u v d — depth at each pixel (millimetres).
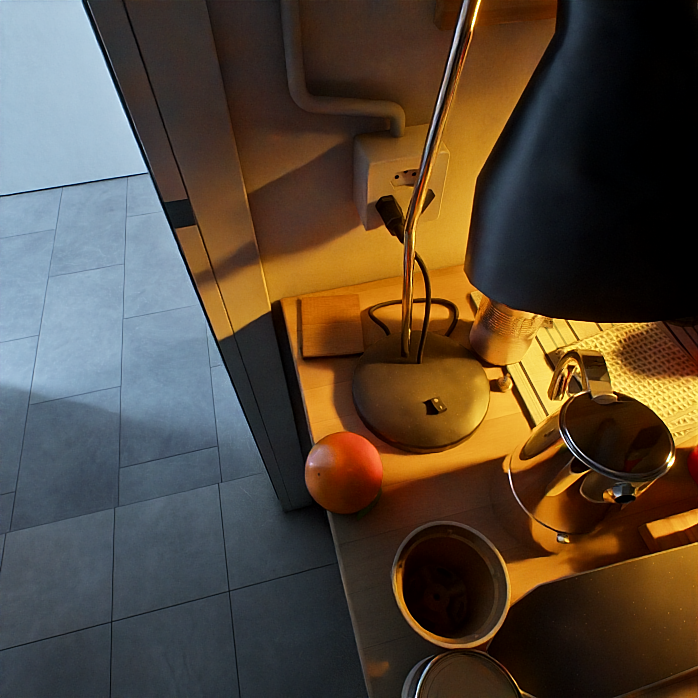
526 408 562
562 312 207
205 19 375
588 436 347
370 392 554
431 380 559
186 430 1518
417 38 437
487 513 494
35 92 1911
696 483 507
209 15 384
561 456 356
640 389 559
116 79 430
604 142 183
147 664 1157
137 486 1414
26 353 1697
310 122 477
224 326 671
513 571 461
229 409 1560
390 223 495
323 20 407
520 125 211
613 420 356
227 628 1200
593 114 184
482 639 356
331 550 1306
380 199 507
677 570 378
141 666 1154
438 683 323
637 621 359
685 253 183
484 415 543
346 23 413
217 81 414
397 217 493
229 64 417
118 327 1761
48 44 1795
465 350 593
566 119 191
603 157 183
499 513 480
